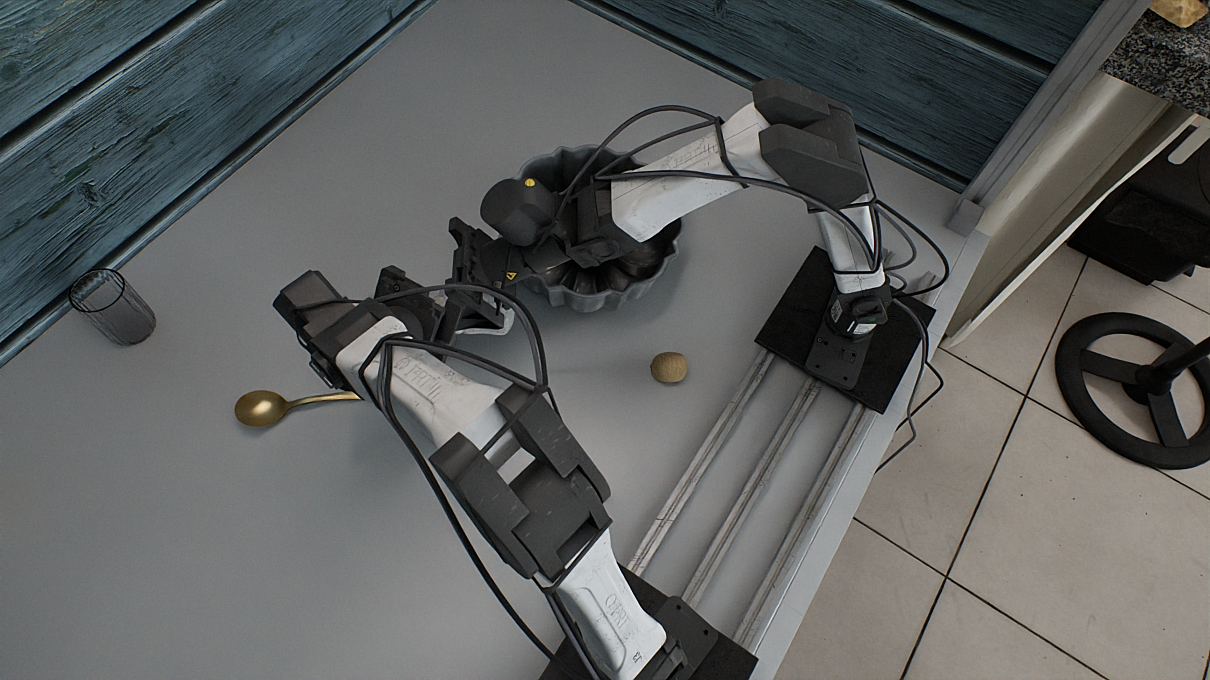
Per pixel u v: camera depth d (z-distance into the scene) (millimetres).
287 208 1170
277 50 1144
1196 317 2021
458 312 855
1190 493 1784
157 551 921
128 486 956
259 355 1050
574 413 1035
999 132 1136
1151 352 1962
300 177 1199
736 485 999
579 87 1324
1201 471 1812
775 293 1144
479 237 931
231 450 985
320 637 885
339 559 927
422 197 1194
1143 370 1866
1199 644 1623
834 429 1044
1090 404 1853
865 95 1218
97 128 962
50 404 1001
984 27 1035
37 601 887
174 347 1049
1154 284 2065
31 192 931
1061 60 996
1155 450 1803
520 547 554
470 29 1378
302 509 954
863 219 838
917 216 1229
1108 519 1743
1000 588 1655
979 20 1031
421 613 903
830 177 742
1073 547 1707
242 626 886
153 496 951
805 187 755
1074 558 1696
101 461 969
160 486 958
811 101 755
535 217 837
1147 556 1707
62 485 952
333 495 964
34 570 903
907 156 1259
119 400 1009
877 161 1280
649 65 1359
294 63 1186
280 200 1176
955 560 1679
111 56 929
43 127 903
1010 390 1887
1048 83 1001
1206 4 1142
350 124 1256
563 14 1410
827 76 1231
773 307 1132
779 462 1017
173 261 1114
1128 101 1256
